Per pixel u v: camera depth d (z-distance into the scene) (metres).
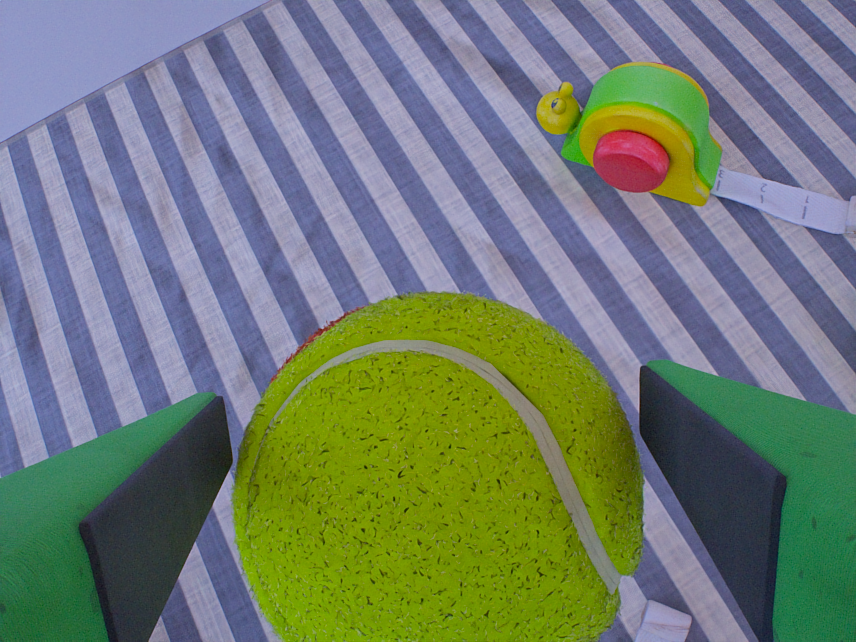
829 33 0.441
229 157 0.457
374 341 0.105
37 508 0.070
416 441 0.092
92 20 0.447
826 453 0.069
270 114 0.466
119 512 0.075
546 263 0.405
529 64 0.457
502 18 0.473
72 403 0.406
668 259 0.397
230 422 0.391
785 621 0.068
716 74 0.438
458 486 0.089
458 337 0.102
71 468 0.082
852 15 0.444
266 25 0.495
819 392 0.361
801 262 0.387
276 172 0.448
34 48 0.442
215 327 0.414
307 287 0.416
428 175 0.434
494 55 0.462
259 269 0.424
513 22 0.471
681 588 0.335
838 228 0.389
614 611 0.104
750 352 0.373
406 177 0.436
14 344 0.425
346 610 0.092
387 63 0.470
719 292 0.387
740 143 0.419
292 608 0.097
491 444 0.092
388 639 0.091
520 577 0.090
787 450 0.071
